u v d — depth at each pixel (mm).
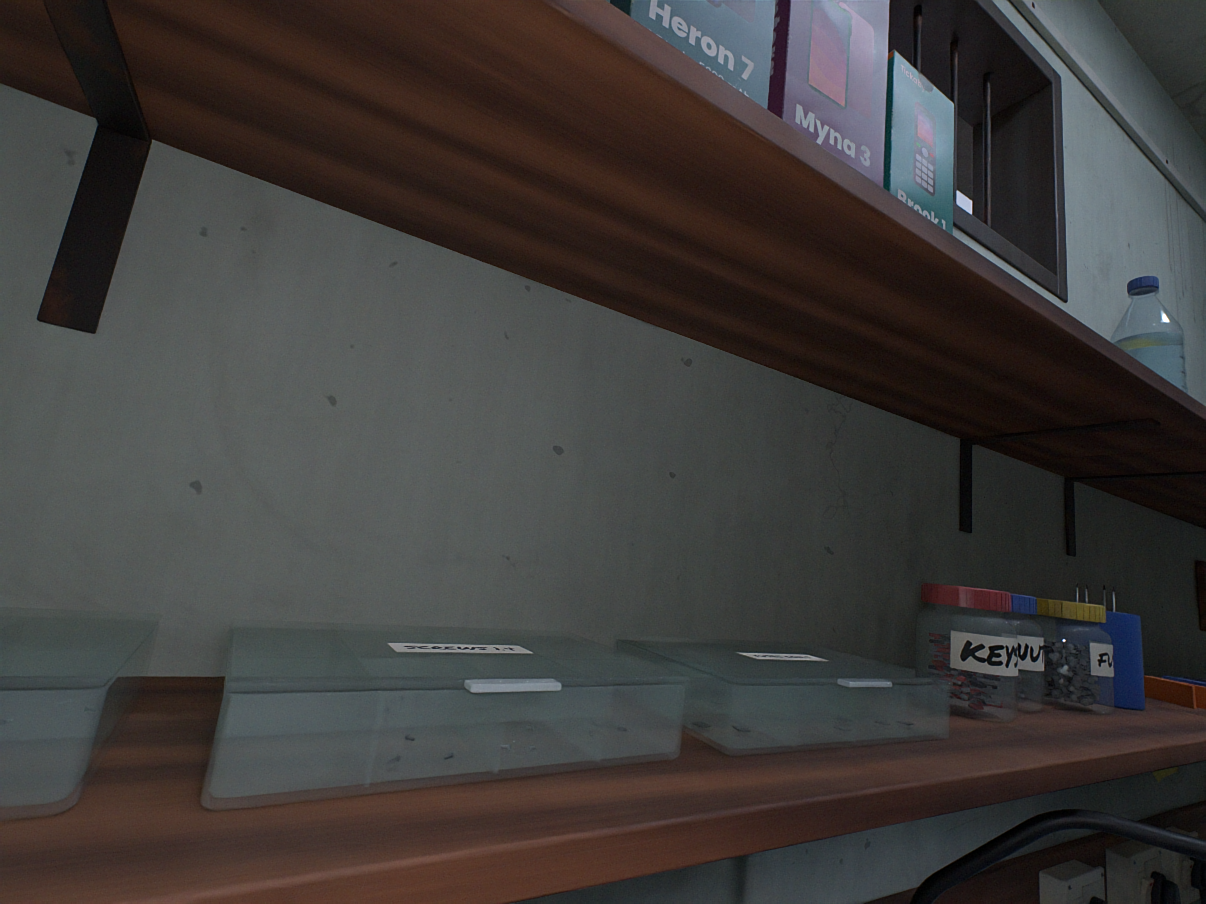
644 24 275
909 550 670
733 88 265
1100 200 1082
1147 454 710
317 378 366
